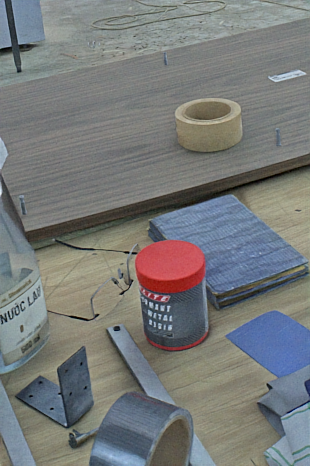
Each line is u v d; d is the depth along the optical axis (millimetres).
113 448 541
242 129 1178
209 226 931
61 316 839
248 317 788
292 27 1656
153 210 1035
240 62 1484
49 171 1134
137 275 756
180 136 1148
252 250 864
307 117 1184
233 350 740
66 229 985
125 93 1411
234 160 1079
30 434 667
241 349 739
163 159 1118
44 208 1024
